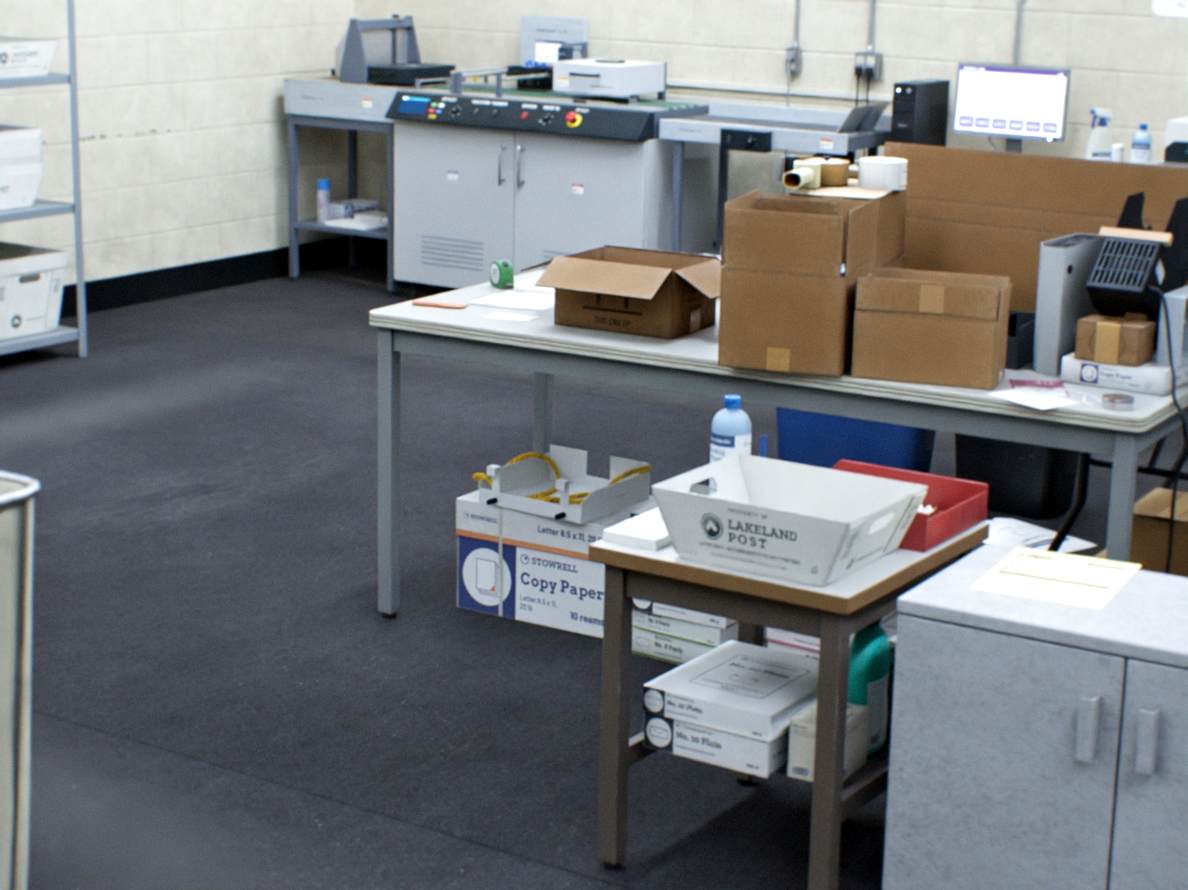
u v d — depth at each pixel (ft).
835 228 14.781
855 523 11.794
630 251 16.967
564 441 23.347
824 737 12.104
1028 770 11.606
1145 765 11.176
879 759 12.938
